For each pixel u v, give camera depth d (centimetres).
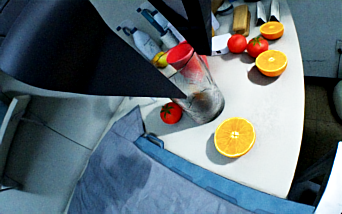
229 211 15.3
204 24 6.1
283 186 13.4
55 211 41.9
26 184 33.7
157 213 21.5
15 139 32.5
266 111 21.7
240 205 15.2
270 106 21.6
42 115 41.8
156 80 5.1
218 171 21.5
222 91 31.2
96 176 41.2
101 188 35.7
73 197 43.2
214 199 17.9
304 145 65.2
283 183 13.7
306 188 42.8
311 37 53.0
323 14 35.0
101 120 60.7
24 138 35.8
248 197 15.2
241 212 14.3
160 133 36.3
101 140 54.2
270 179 15.3
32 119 38.4
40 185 38.9
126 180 31.6
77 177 52.6
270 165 16.5
